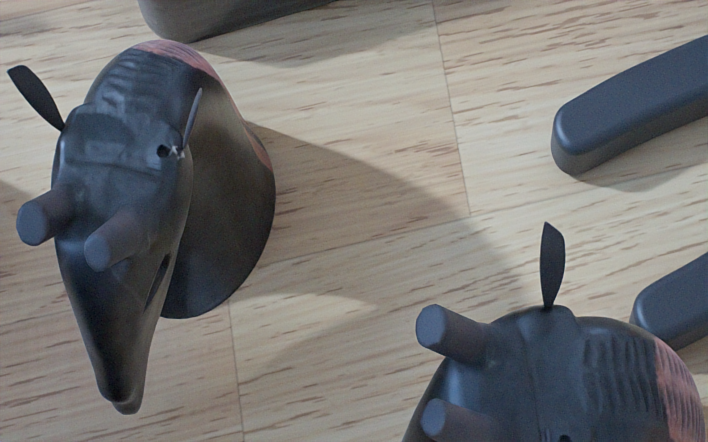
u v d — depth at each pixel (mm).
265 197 448
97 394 438
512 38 467
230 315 443
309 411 431
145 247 366
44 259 454
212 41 475
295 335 439
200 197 417
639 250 440
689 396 362
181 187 375
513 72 463
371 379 433
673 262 438
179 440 431
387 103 463
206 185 415
